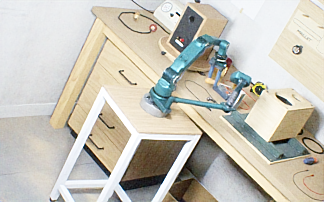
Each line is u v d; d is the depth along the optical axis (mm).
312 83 3837
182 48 3836
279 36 3972
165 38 3982
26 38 3919
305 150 3537
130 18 4117
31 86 4208
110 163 4069
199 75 3853
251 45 4132
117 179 3319
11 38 3842
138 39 3897
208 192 4116
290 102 3462
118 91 3417
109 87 3410
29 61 4057
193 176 4459
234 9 4205
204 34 3798
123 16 4094
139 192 4195
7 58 3922
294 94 3541
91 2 4076
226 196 4300
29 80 4162
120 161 3273
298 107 3403
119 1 4229
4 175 3741
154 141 3994
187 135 3392
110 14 4029
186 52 3351
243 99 3846
